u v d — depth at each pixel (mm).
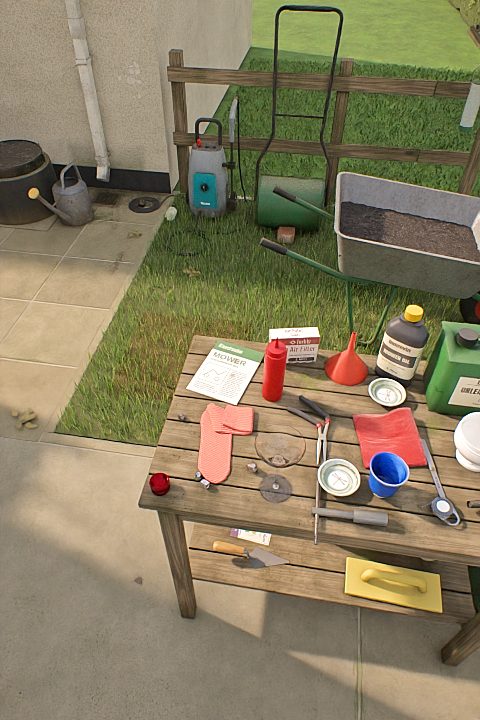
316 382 1373
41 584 1730
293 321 2651
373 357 1442
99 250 3178
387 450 1207
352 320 2466
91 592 1712
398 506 1114
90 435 2167
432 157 3231
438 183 3877
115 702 1491
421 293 2785
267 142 3161
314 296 2825
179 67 3097
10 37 3131
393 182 2494
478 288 2210
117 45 3064
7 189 3217
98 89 3267
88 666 1556
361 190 2530
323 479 1147
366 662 1567
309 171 3980
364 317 2725
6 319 2708
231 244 3227
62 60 3177
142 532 1863
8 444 2137
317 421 1260
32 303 2803
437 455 1213
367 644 1602
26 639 1609
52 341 2587
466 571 1543
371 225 2434
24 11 3015
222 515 1097
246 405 1316
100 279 2963
